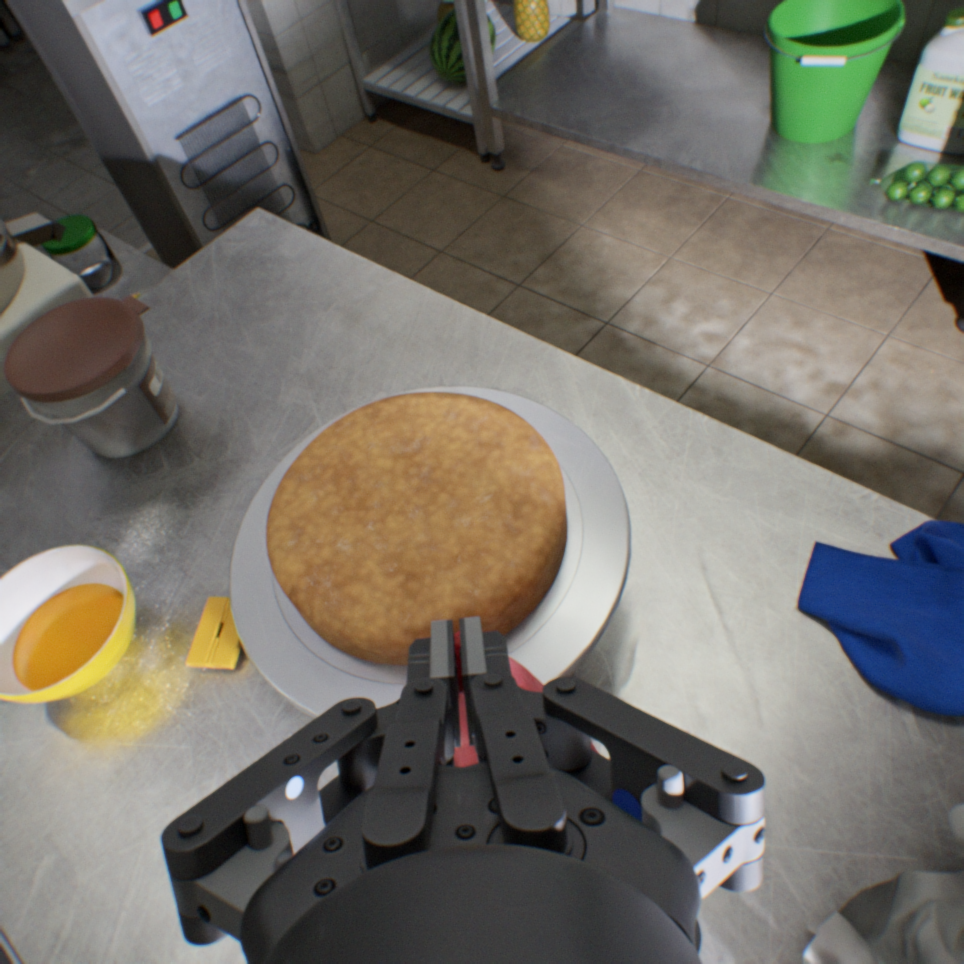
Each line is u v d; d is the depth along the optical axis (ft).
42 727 2.258
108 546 2.596
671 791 0.551
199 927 0.542
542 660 1.753
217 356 3.049
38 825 2.097
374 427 1.998
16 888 2.013
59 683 2.092
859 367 6.270
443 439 1.941
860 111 6.708
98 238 5.291
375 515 1.830
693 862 0.509
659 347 6.723
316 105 8.974
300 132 9.145
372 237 8.219
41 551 2.628
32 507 2.746
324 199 8.740
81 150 10.173
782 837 1.811
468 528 1.775
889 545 2.176
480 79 7.768
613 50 8.176
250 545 2.059
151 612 2.423
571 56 8.238
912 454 5.747
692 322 6.827
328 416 2.781
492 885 0.365
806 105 6.521
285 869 0.504
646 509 2.359
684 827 0.539
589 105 7.670
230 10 4.905
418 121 9.345
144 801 2.089
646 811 0.557
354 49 8.785
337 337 3.009
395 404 2.043
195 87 4.987
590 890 0.376
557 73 8.092
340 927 0.365
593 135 7.377
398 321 3.009
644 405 2.588
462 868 0.375
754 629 2.098
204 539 2.552
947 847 1.752
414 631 1.671
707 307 6.901
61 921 1.951
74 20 4.282
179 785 2.099
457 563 1.729
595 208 7.919
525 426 1.938
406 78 8.901
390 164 8.928
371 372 2.874
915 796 1.817
